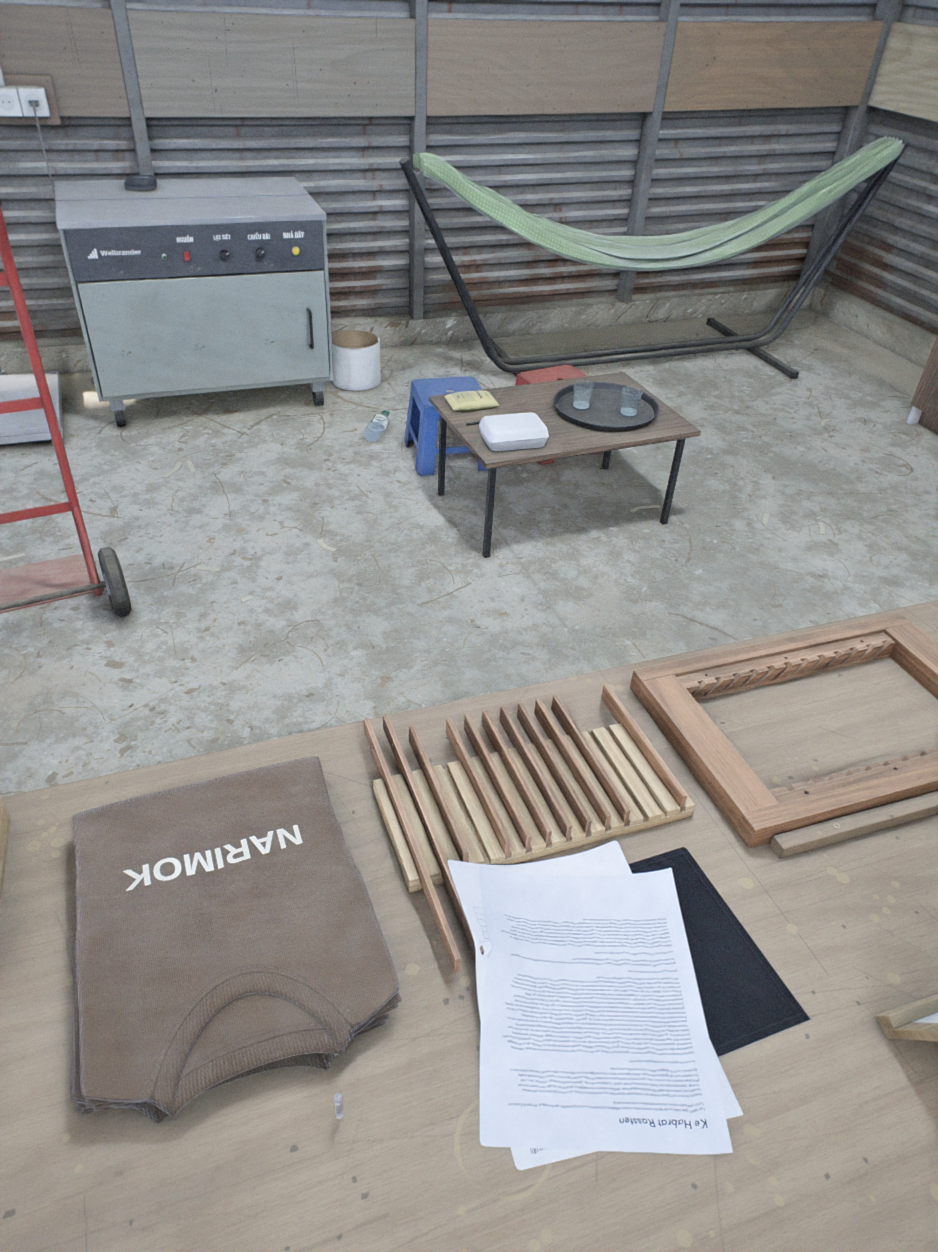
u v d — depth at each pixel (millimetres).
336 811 1054
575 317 4522
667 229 4494
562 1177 760
